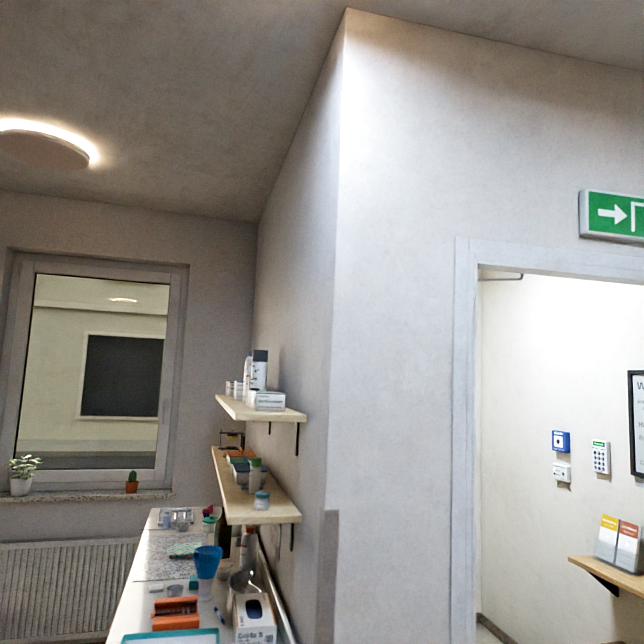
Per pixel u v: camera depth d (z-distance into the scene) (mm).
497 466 3680
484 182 1587
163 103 2112
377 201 1490
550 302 3251
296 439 1751
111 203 3388
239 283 3568
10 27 1708
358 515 1382
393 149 1520
